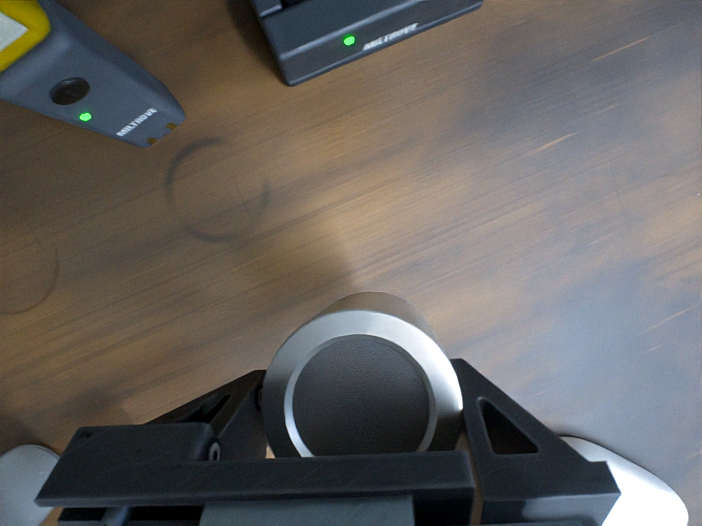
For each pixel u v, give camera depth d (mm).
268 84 236
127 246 241
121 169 236
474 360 263
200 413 111
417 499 76
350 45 206
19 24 109
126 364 249
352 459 79
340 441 121
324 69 225
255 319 251
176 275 245
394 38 225
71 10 225
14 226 236
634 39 246
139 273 243
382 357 120
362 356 121
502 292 259
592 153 252
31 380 247
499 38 241
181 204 240
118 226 240
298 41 187
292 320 252
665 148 255
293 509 75
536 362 266
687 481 283
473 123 246
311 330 119
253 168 241
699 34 248
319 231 247
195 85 233
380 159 245
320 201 245
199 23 230
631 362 270
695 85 251
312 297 252
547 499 93
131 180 237
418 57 239
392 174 246
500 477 97
